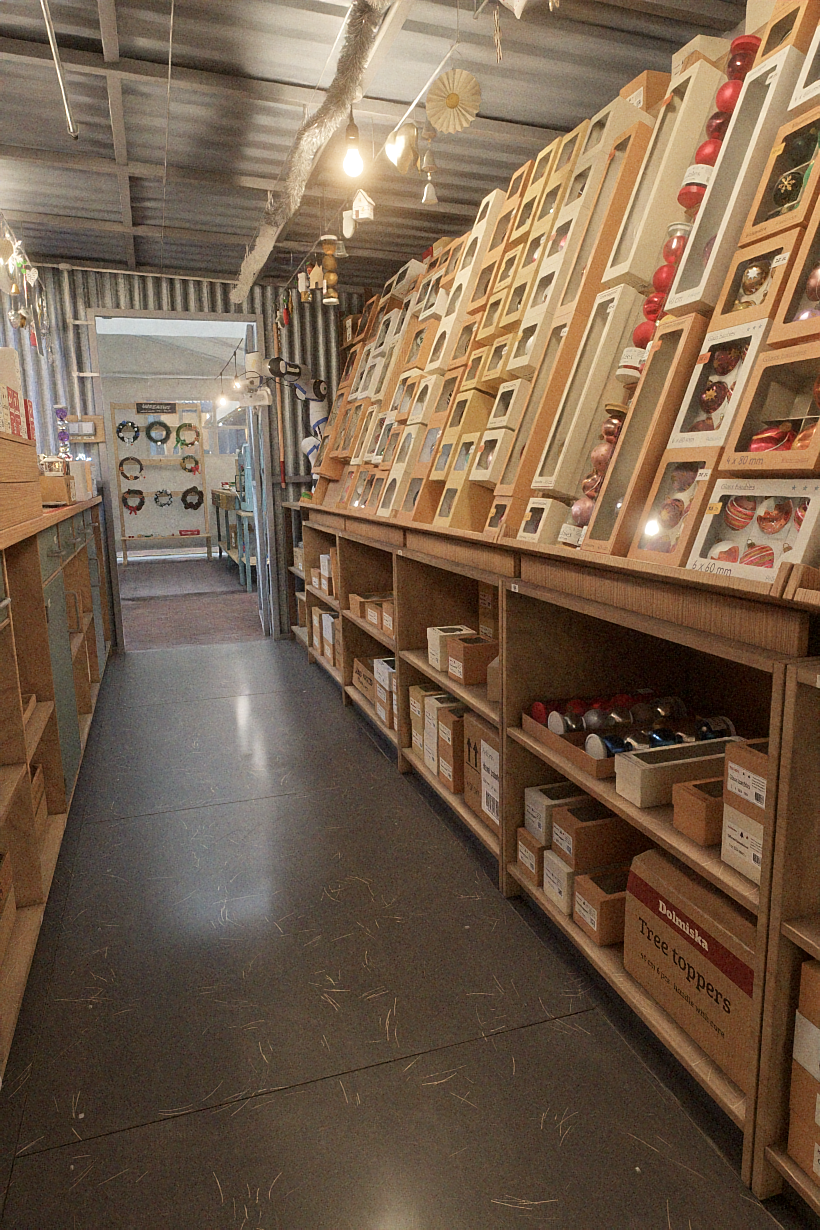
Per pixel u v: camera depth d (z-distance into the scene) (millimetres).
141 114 2615
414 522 2369
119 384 9592
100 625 4020
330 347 4877
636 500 1394
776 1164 1094
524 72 2307
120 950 1767
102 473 4540
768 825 1055
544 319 1937
